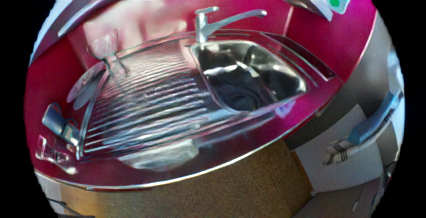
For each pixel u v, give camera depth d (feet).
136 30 1.145
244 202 2.258
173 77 0.805
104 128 0.498
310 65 1.123
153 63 0.962
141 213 1.731
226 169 2.903
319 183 1.780
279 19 1.733
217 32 1.561
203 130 0.530
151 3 0.912
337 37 0.838
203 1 1.180
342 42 0.780
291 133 2.983
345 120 1.178
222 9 1.382
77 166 0.247
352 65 0.755
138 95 0.682
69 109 0.514
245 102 1.110
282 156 3.078
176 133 0.530
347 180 0.815
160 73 0.844
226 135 0.500
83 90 0.655
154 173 0.371
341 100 1.233
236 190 2.504
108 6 0.546
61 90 0.423
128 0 0.678
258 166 2.932
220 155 0.442
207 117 0.587
